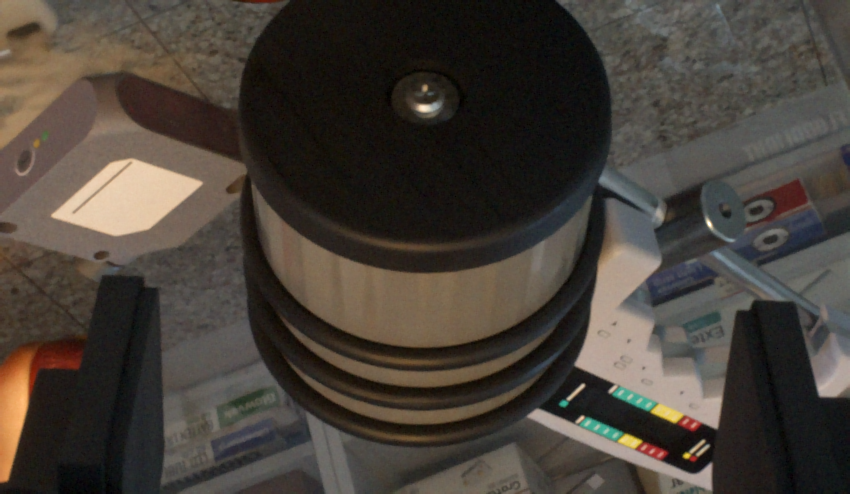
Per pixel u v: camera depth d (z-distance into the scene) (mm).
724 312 2267
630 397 564
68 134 482
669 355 566
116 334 248
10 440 566
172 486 2439
